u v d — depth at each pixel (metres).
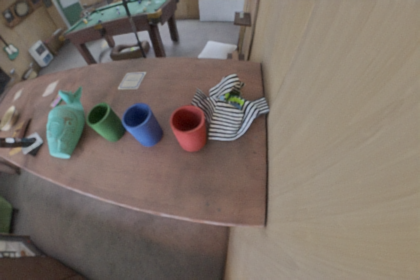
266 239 0.316
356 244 0.088
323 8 0.144
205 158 0.404
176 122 0.372
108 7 1.838
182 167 0.394
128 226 1.232
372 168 0.091
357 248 0.086
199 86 0.515
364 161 0.100
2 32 1.140
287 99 0.299
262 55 0.567
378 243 0.068
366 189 0.094
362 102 0.105
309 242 0.158
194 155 0.408
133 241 1.176
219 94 0.401
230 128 0.403
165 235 1.212
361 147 0.105
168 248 1.164
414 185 0.051
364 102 0.102
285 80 0.312
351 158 0.117
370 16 0.075
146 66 0.577
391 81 0.071
